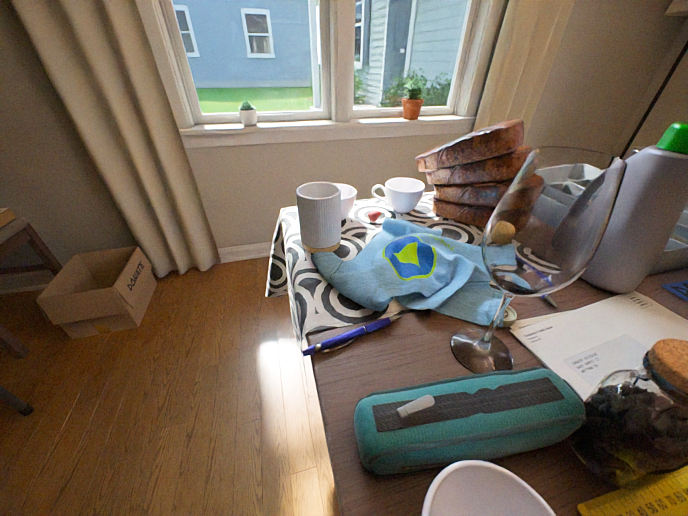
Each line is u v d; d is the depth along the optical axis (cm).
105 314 119.6
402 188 64.7
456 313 37.7
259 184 152.8
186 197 138.1
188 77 124.7
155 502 79.3
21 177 123.2
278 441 92.2
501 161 49.8
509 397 23.1
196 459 87.9
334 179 162.7
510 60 142.9
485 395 23.2
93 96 109.5
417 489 22.5
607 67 167.9
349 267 44.1
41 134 116.6
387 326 36.1
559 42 141.9
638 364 31.5
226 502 79.5
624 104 186.9
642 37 162.9
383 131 152.7
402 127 154.2
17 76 105.2
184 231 146.3
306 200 42.9
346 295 39.4
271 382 109.0
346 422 26.5
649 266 37.7
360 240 53.1
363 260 47.3
